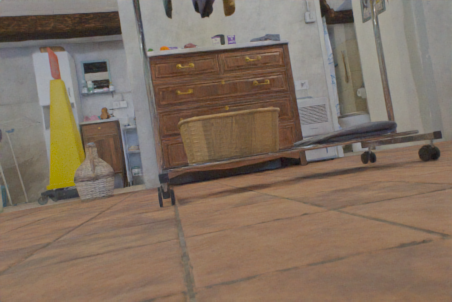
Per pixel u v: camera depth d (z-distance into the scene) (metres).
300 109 2.840
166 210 0.992
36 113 4.740
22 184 4.548
